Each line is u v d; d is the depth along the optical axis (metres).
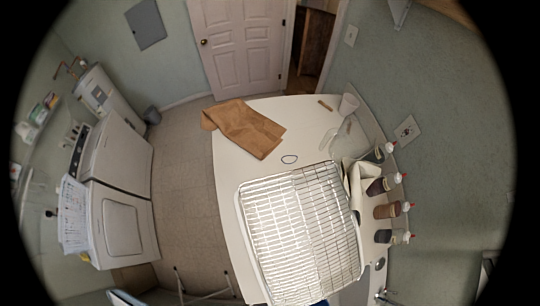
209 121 0.466
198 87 1.604
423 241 0.154
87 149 0.474
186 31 0.774
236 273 0.317
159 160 1.427
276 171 0.434
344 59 0.449
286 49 1.168
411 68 0.146
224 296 0.878
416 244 0.184
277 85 1.661
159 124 1.637
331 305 0.442
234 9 0.600
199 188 1.314
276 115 0.510
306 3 2.331
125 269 0.477
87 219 0.264
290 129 0.488
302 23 1.142
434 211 0.142
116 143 0.754
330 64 0.564
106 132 0.599
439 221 0.110
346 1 0.170
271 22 0.801
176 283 0.877
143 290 0.505
